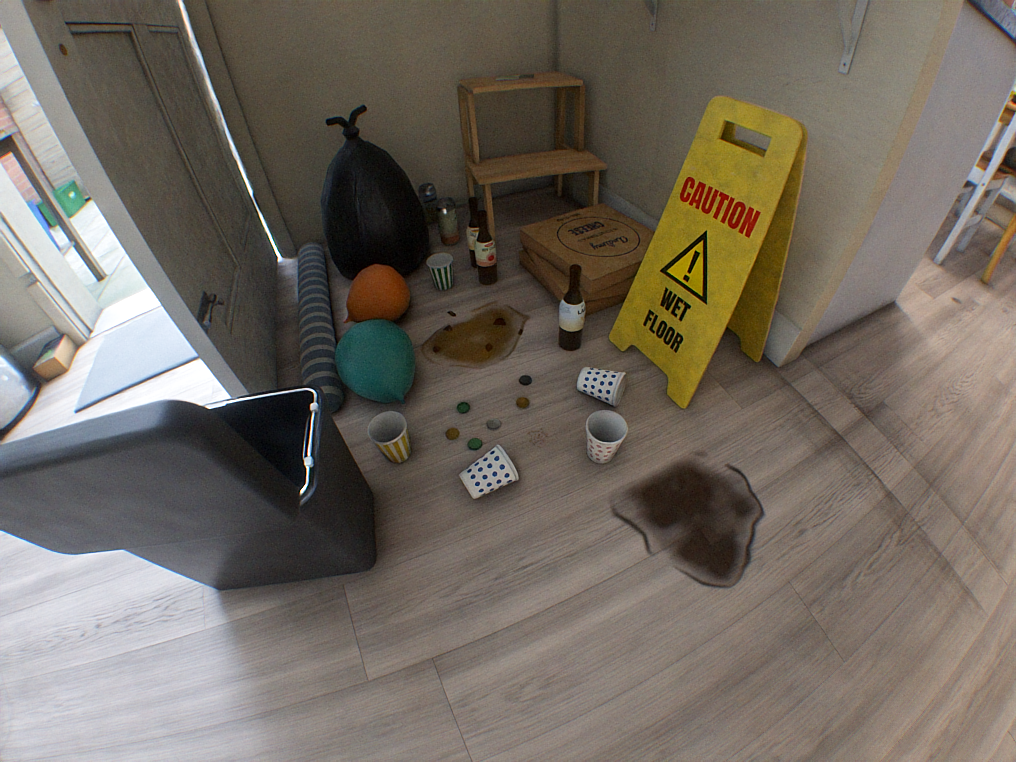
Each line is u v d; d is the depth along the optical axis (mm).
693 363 817
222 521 365
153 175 550
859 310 1008
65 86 296
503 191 1618
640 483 771
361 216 1058
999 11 324
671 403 891
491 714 530
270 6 829
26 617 566
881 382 896
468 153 1369
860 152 555
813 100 589
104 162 386
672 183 1062
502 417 890
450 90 1245
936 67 391
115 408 974
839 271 726
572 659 578
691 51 783
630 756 476
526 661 580
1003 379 873
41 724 433
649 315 887
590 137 1318
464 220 1496
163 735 471
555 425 870
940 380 887
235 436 305
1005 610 489
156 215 527
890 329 1031
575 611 627
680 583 642
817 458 772
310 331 1003
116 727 464
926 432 784
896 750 402
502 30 1143
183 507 325
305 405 584
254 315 949
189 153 710
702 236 712
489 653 590
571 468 802
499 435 861
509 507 755
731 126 614
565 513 741
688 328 804
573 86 1167
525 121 1434
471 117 1127
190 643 582
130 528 339
